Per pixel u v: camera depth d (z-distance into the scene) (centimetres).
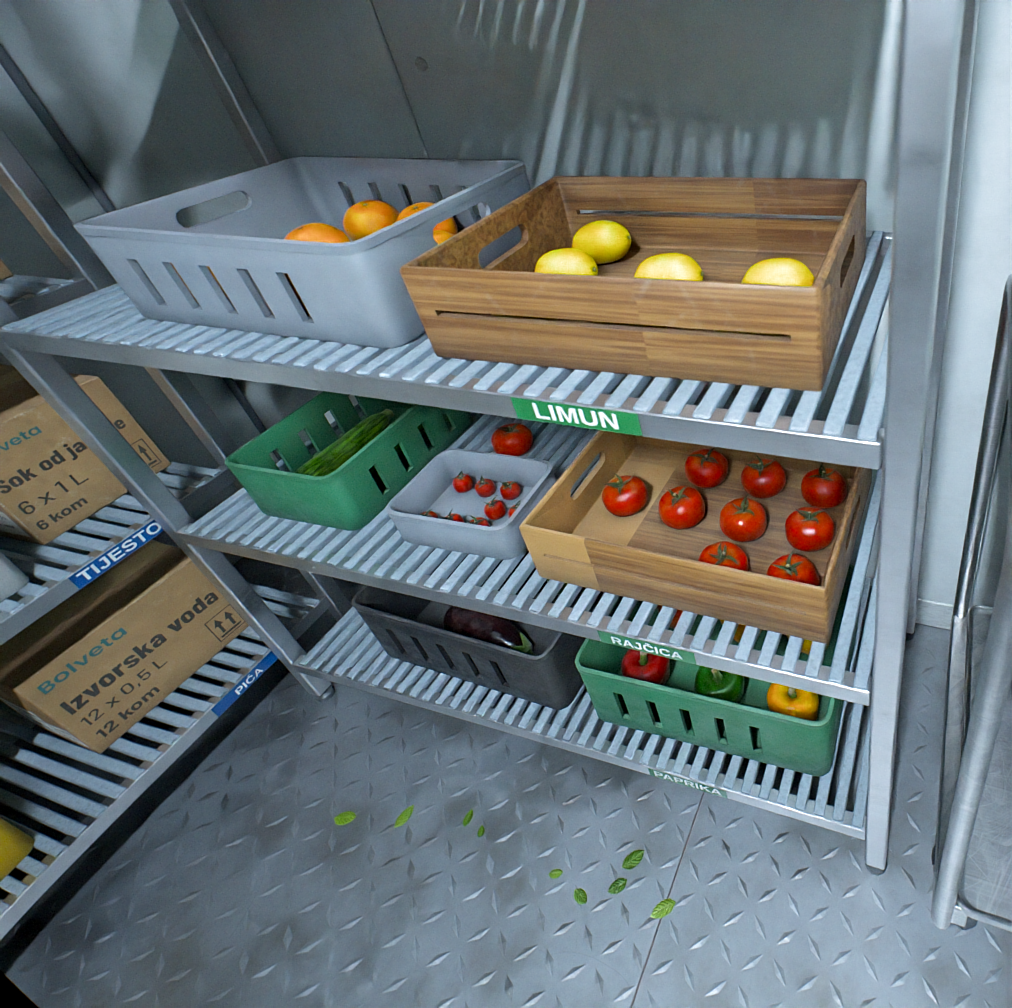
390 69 100.4
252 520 105.3
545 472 100.2
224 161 121.4
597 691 106.1
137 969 101.2
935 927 98.6
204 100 114.4
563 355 64.1
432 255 66.2
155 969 101.1
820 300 53.8
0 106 121.7
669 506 93.2
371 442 101.7
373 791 120.1
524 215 80.2
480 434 120.6
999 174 84.1
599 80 92.0
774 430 55.3
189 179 126.7
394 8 94.5
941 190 40.0
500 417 124.7
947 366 102.8
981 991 92.7
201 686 123.9
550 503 90.7
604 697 106.7
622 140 96.3
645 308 58.3
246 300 73.6
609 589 87.6
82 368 136.5
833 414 56.1
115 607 114.5
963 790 66.5
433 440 114.1
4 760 130.6
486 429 121.8
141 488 99.9
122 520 108.3
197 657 126.3
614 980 96.2
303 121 110.9
